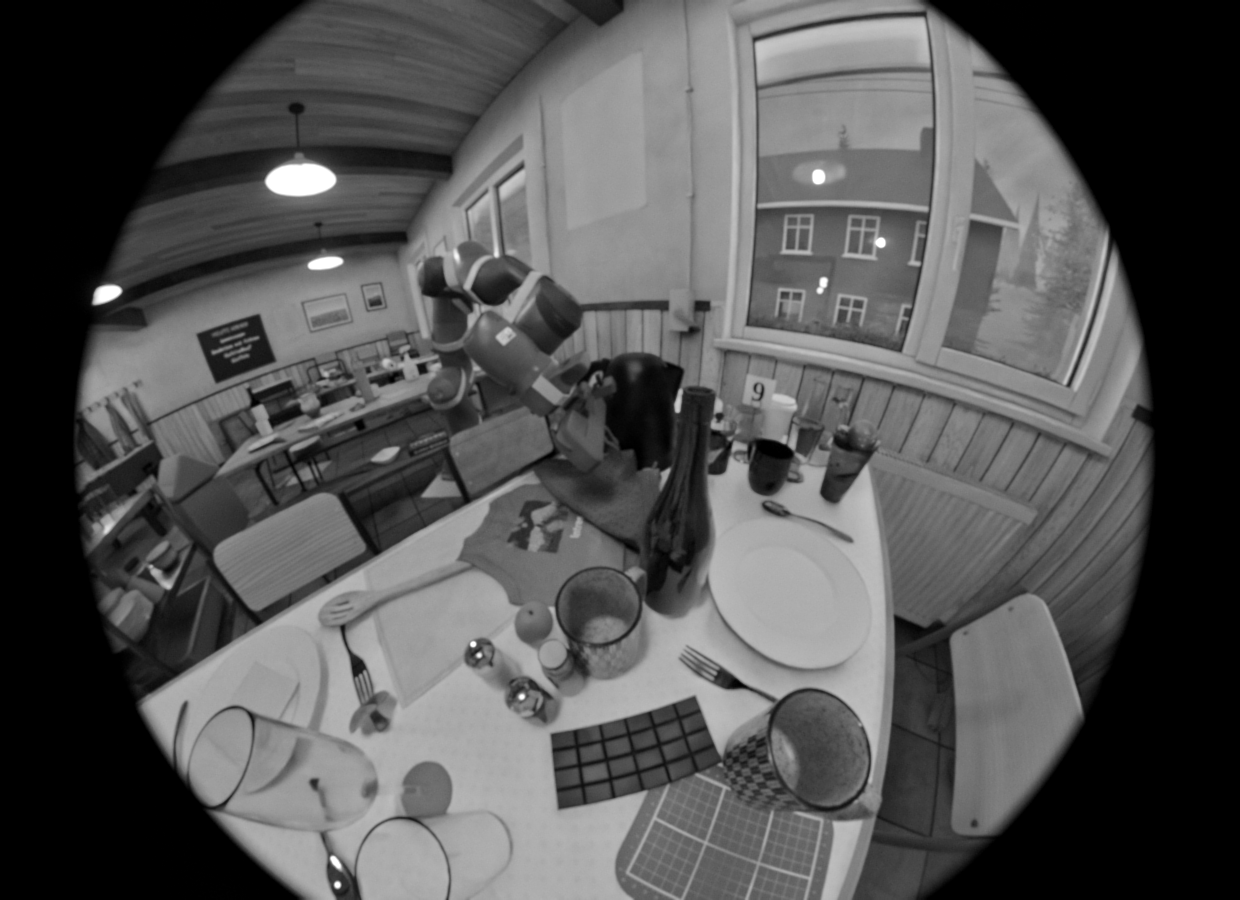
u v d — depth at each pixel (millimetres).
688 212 768
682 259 867
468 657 194
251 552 302
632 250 975
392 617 288
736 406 713
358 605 280
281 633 210
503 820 124
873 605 271
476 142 1217
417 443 1318
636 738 187
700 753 169
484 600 329
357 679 207
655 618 309
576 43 582
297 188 722
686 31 394
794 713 156
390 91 650
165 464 568
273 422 2215
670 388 543
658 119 640
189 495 655
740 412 670
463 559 373
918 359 550
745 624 275
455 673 239
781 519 444
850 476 418
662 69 522
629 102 652
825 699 133
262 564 317
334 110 590
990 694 128
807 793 107
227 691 120
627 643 202
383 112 771
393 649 250
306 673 184
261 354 2248
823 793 94
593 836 119
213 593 513
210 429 1839
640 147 734
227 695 117
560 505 505
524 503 511
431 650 258
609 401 547
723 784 147
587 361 377
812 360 710
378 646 249
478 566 368
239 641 185
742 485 540
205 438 1805
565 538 432
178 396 1392
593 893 79
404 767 145
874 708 168
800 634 258
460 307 630
